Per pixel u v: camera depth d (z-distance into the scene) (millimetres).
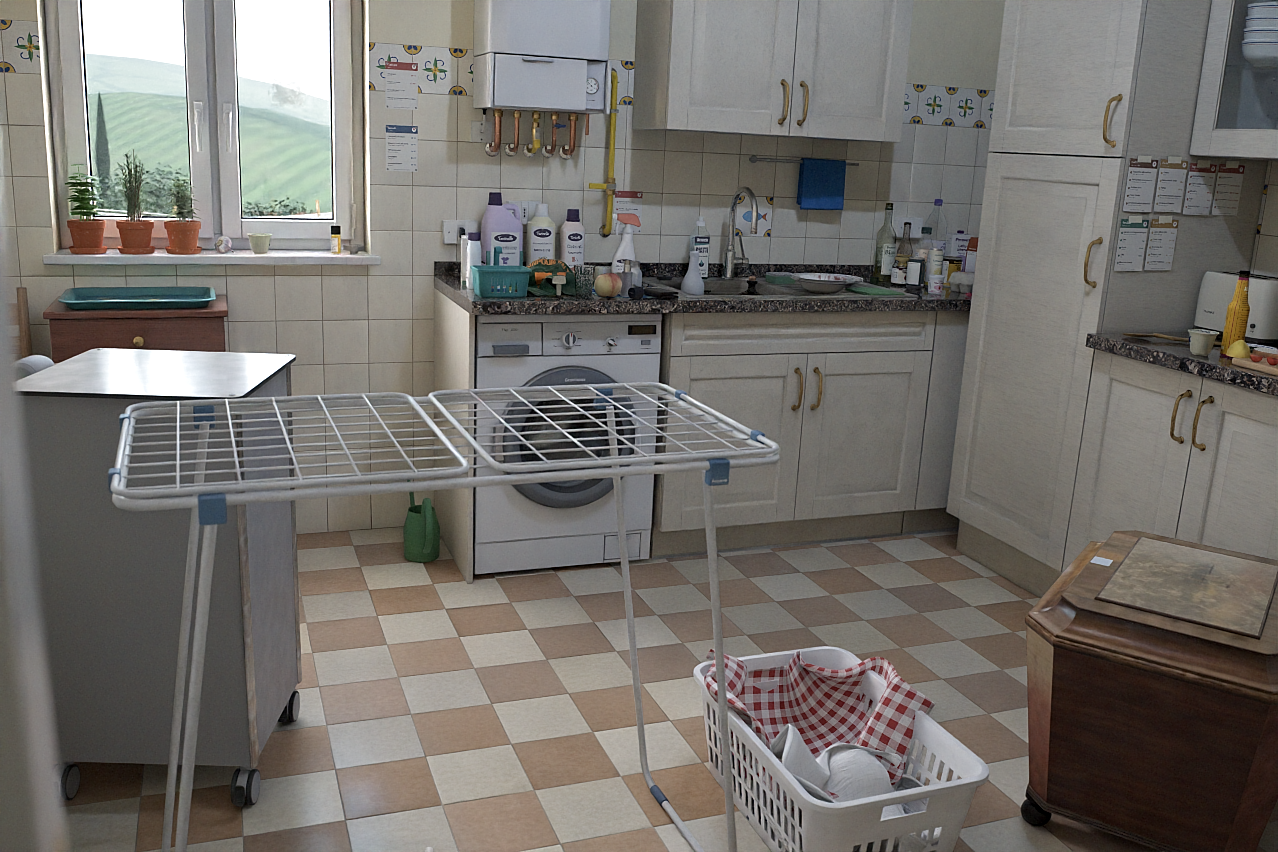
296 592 2563
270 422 2317
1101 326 3209
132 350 2431
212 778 2365
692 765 2515
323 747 2511
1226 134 3038
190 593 1978
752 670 2532
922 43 4218
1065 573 2463
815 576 3682
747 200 4120
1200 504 2883
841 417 3817
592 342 3451
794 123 3752
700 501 3708
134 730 2225
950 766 2198
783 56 3677
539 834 2234
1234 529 2787
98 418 2062
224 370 2272
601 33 3521
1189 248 3255
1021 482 3547
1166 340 3130
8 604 319
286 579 2487
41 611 2152
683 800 2377
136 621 2167
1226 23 3016
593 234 3943
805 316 3667
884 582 3657
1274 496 2672
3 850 336
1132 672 2073
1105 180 3143
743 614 3353
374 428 3837
